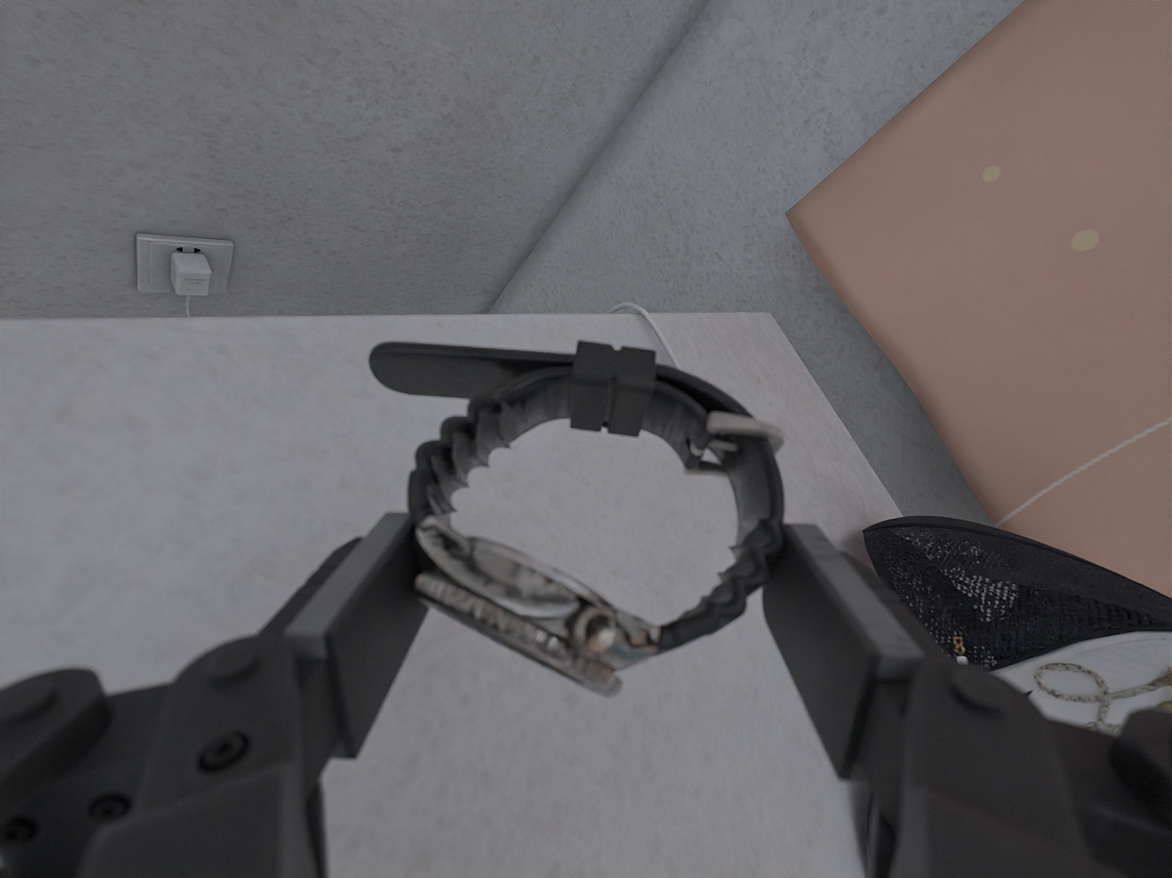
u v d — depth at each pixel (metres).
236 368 0.164
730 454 0.115
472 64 0.536
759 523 0.095
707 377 0.342
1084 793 0.051
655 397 0.110
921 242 0.441
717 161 0.628
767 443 0.102
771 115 0.577
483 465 0.118
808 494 0.347
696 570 0.246
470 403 0.103
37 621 0.113
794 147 0.566
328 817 0.125
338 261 0.695
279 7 0.419
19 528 0.118
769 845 0.196
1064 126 0.370
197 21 0.403
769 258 0.607
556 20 0.536
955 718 0.054
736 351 0.388
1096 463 0.389
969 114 0.404
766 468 0.100
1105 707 0.208
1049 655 0.220
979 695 0.055
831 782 0.231
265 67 0.452
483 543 0.086
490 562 0.083
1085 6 0.354
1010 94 0.385
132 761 0.053
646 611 0.215
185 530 0.136
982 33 0.447
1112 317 0.383
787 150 0.572
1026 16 0.380
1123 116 0.353
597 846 0.159
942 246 0.434
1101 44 0.349
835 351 0.575
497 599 0.076
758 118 0.587
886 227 0.454
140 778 0.053
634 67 0.636
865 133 0.519
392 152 0.585
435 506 0.097
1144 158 0.355
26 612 0.112
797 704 0.242
